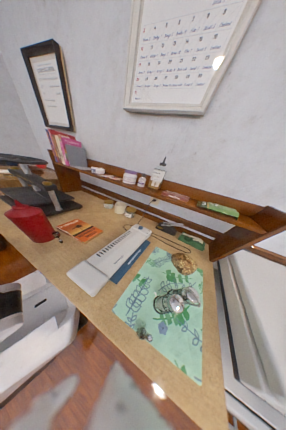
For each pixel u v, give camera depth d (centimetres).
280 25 22.8
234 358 22.9
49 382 50.4
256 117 30.8
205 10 24.7
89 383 52.2
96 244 43.0
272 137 31.4
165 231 60.8
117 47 36.5
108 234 49.8
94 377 53.8
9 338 45.6
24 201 45.4
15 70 61.6
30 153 92.2
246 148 35.1
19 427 5.6
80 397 48.8
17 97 71.6
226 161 39.2
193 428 47.9
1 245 98.9
